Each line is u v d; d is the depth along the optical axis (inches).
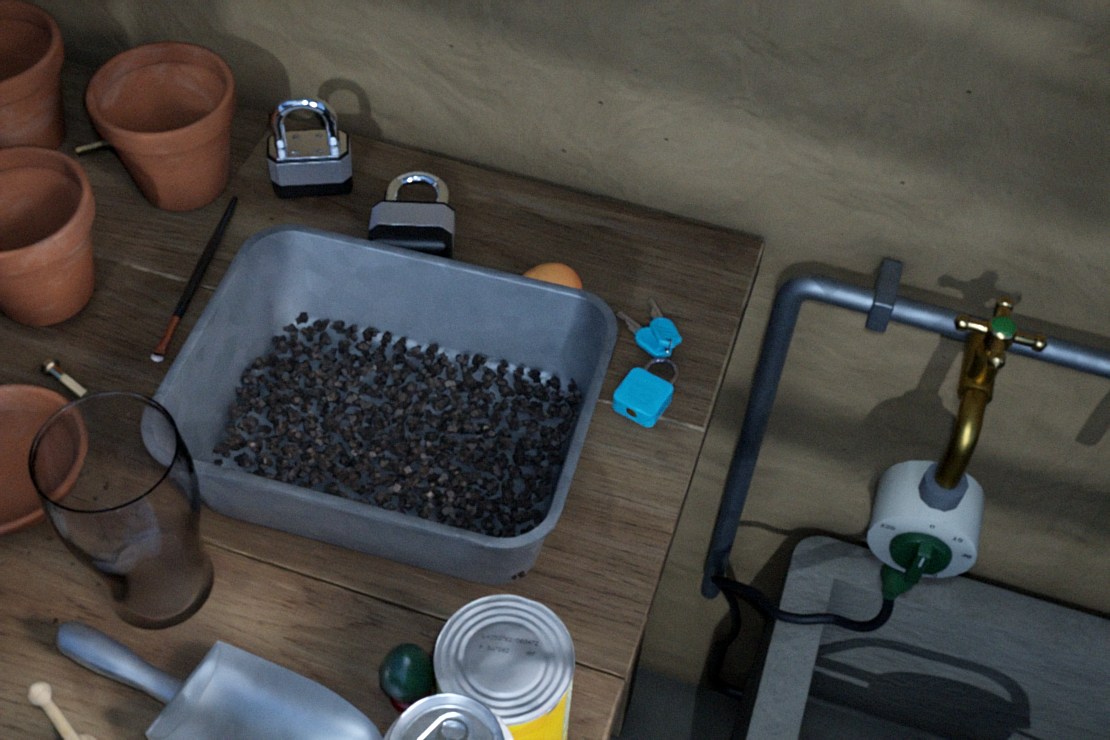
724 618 60.77
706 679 66.18
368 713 30.70
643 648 65.83
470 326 36.28
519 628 27.84
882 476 40.82
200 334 33.28
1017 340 35.92
